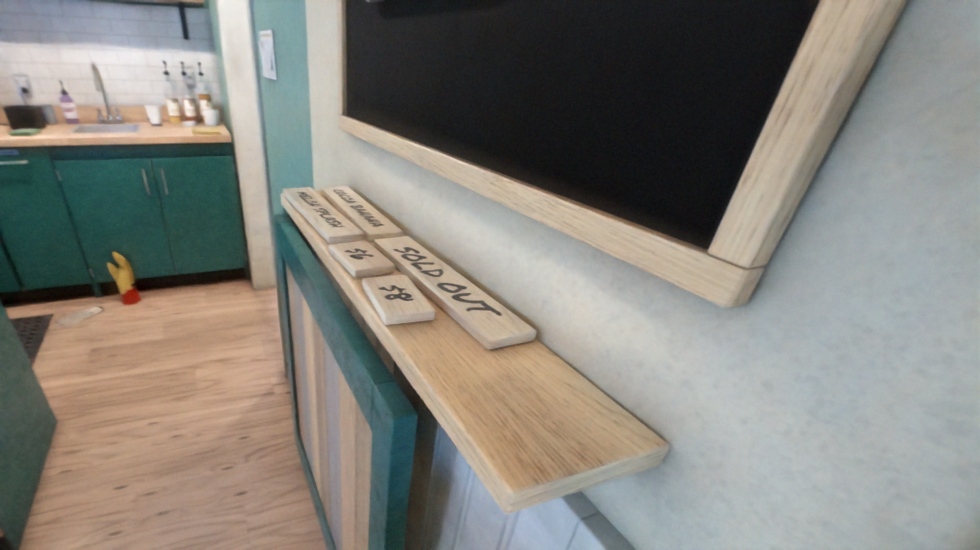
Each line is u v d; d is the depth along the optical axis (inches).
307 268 34.57
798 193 8.10
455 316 16.55
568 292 14.22
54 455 68.33
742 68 8.51
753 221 8.49
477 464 11.34
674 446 11.65
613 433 11.89
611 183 11.61
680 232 10.15
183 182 104.46
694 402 10.94
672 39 9.60
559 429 11.95
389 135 23.05
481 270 18.58
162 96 115.07
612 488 13.89
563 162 12.99
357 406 27.68
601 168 11.82
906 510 7.71
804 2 7.53
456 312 16.44
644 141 10.58
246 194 105.47
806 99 7.47
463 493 23.81
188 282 119.85
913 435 7.47
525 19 13.43
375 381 22.77
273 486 64.77
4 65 102.14
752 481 9.99
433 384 13.43
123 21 105.20
